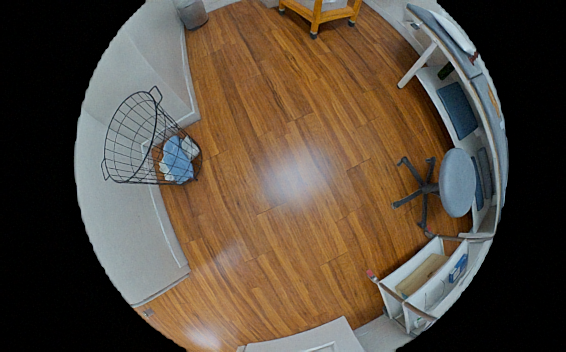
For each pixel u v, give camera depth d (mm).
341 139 1143
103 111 515
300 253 1004
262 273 973
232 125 1148
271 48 1283
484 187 833
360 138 1148
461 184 620
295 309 921
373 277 904
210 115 1160
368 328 804
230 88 1203
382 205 1066
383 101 1211
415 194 980
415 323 450
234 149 1117
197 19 1242
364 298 935
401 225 1040
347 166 1111
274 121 1157
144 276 518
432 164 1027
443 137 1175
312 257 1000
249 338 843
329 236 1027
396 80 1259
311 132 1148
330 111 1180
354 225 1041
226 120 1154
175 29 1060
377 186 1089
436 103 971
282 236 1023
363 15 1440
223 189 1068
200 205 1044
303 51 1281
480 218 806
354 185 1089
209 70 1237
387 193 1081
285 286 958
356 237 1026
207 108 1171
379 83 1242
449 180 625
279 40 1304
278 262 990
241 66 1243
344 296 943
